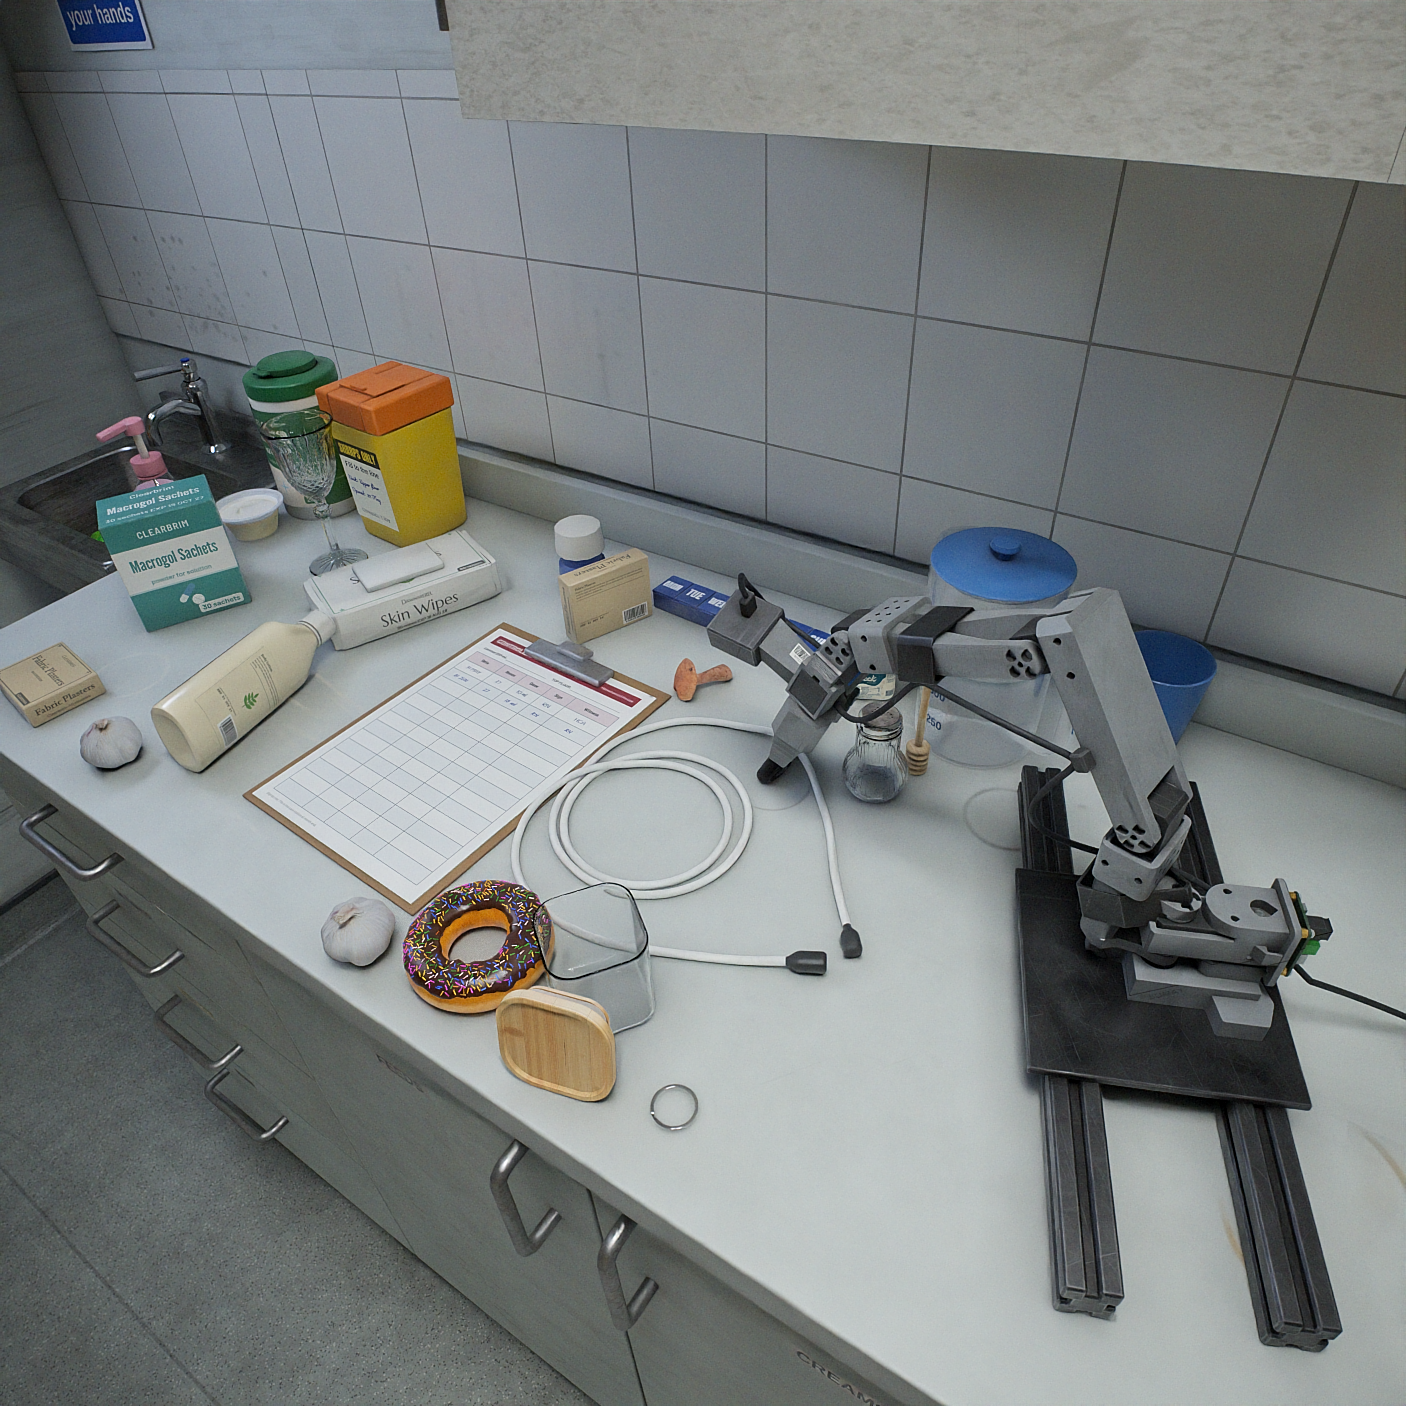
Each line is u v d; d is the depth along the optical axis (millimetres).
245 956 860
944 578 730
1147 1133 565
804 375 920
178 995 1187
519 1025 585
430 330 1174
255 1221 1412
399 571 1009
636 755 838
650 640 983
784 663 683
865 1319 495
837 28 468
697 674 905
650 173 892
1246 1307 489
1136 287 719
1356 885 702
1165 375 741
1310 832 745
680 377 1003
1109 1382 467
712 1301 646
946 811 780
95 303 1577
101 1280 1350
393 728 883
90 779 850
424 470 1109
